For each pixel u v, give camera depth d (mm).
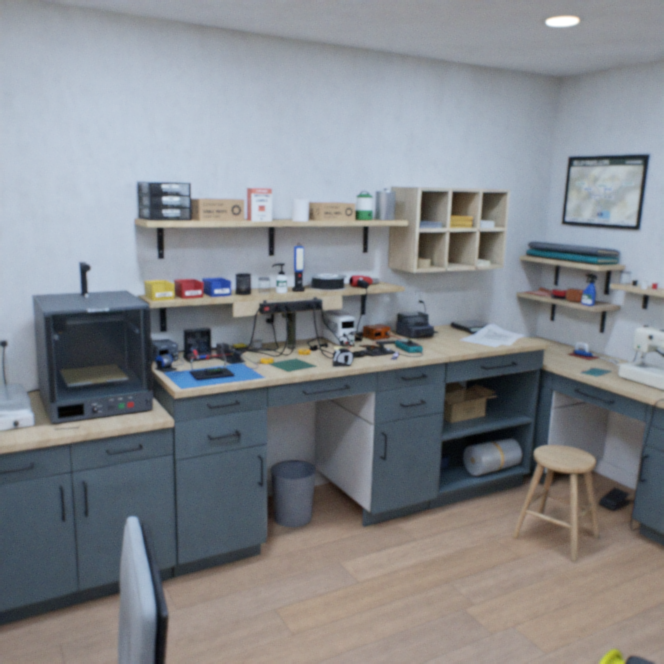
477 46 3356
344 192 3601
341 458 3568
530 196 4271
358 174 3620
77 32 2818
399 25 2962
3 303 2891
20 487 2485
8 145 2778
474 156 3984
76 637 2564
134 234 3102
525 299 4440
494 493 3861
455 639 2605
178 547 2859
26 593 2579
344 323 3490
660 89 3621
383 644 2565
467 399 3981
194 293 3088
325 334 3655
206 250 3288
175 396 2686
